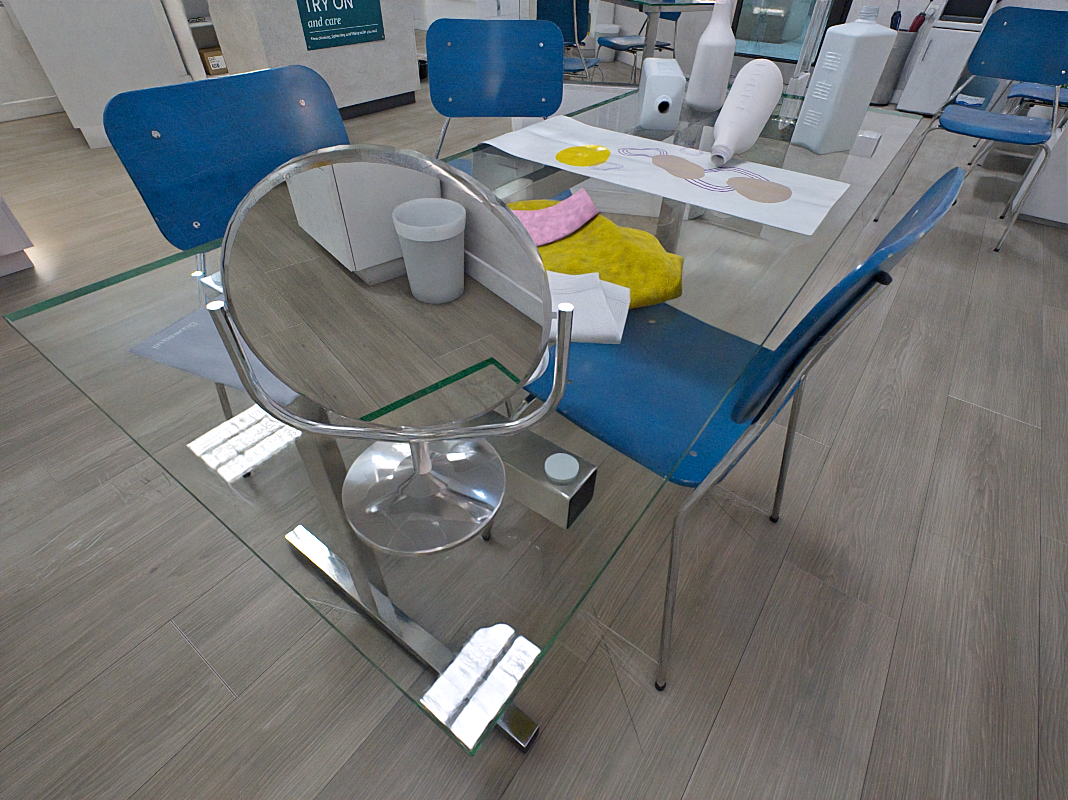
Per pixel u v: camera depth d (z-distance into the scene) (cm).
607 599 108.1
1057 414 153.9
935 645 102.7
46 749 86.5
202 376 44.1
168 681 94.6
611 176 82.0
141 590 107.2
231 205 96.3
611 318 48.8
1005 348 178.3
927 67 389.2
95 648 98.5
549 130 98.1
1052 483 134.2
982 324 189.1
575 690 95.1
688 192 77.8
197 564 111.8
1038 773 87.3
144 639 99.9
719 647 101.4
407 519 32.9
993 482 134.0
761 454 139.3
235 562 112.3
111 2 279.3
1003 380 165.3
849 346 176.9
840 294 46.4
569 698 94.1
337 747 87.7
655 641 102.0
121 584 108.0
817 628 104.7
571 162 86.3
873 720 92.6
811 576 113.1
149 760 85.7
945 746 89.9
